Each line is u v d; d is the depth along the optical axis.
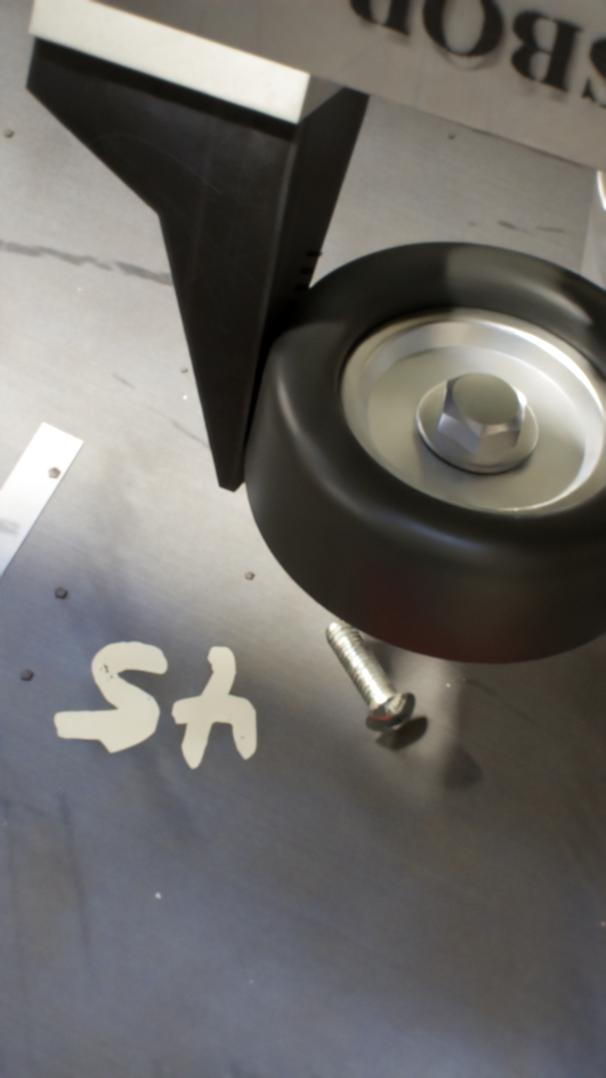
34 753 0.498
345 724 0.499
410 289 0.377
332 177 0.373
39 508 0.518
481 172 0.547
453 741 0.497
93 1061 0.474
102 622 0.508
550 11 0.263
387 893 0.485
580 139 0.274
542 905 0.484
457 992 0.478
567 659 0.503
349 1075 0.472
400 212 0.544
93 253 0.541
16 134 0.553
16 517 0.517
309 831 0.491
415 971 0.480
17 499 0.519
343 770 0.495
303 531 0.359
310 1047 0.474
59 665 0.505
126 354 0.532
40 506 0.518
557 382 0.379
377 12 0.272
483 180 0.546
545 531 0.350
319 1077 0.472
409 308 0.379
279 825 0.491
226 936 0.483
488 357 0.380
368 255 0.379
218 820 0.492
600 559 0.352
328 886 0.486
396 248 0.380
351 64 0.278
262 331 0.365
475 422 0.364
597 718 0.498
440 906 0.484
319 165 0.363
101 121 0.354
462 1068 0.472
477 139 0.550
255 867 0.488
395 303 0.376
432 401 0.371
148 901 0.486
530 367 0.380
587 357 0.379
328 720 0.499
